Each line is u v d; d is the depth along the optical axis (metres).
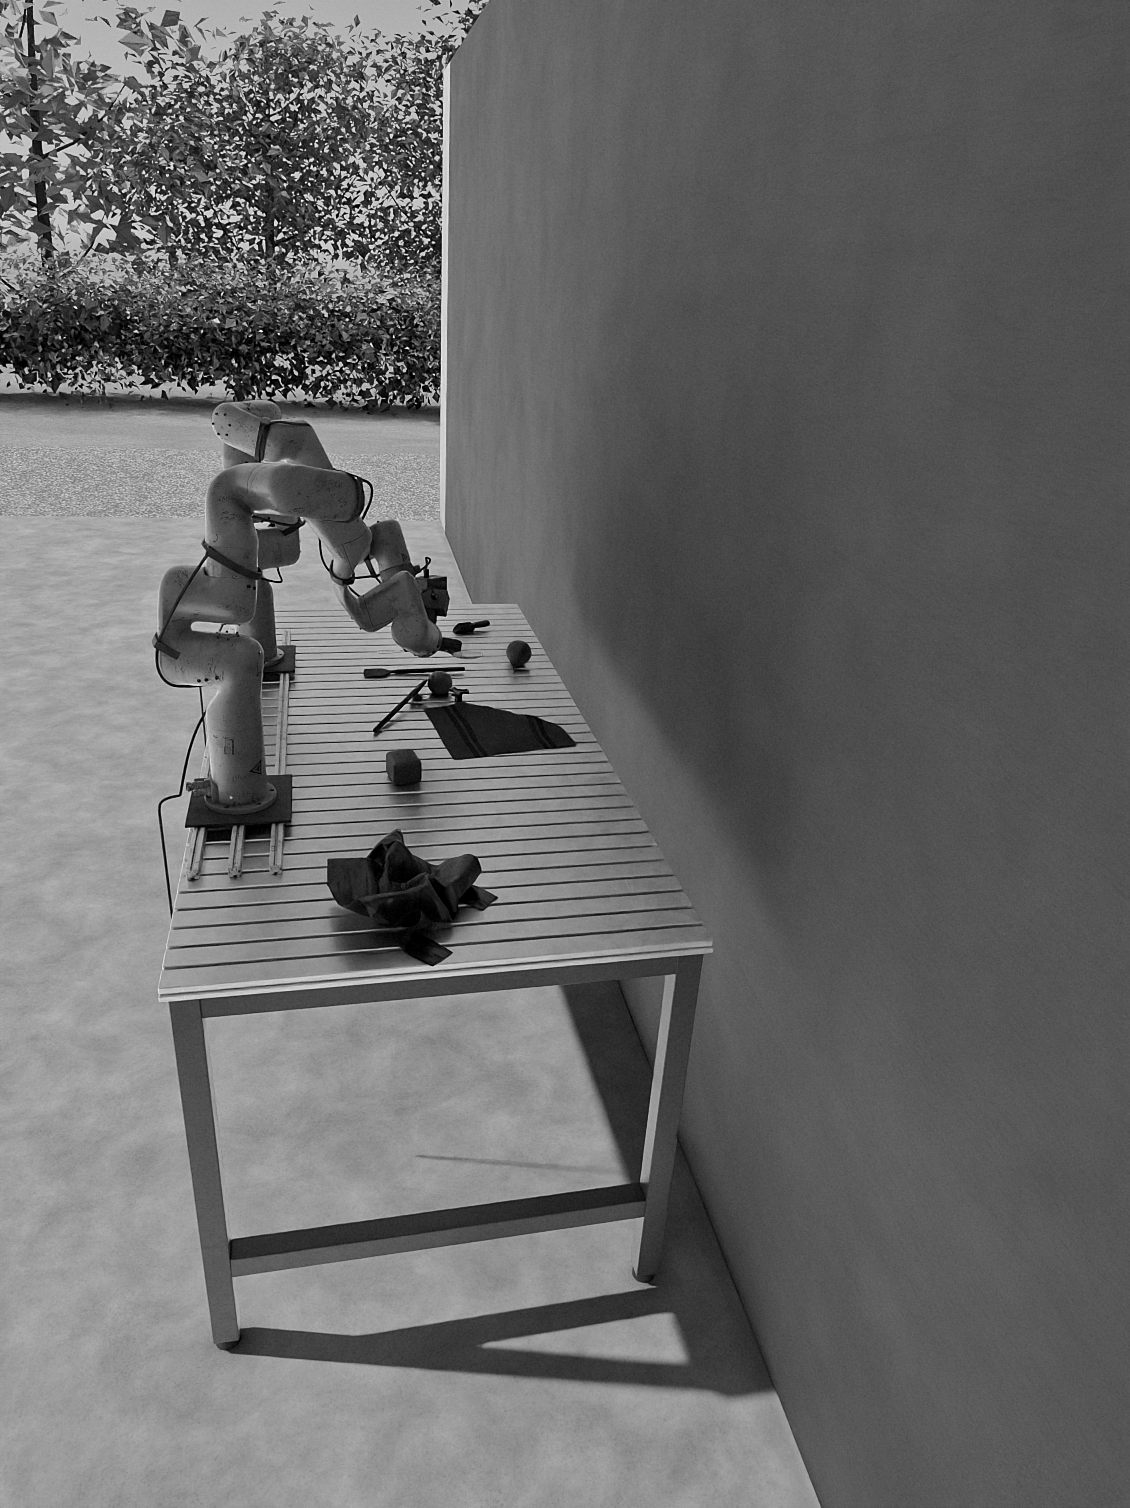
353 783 2.033
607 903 1.705
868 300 1.350
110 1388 1.722
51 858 3.158
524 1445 1.680
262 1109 2.298
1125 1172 0.944
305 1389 1.741
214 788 1.842
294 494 1.698
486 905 1.675
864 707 1.396
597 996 2.721
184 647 1.740
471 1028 2.580
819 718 1.531
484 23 4.556
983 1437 1.176
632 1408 1.745
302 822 1.883
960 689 1.176
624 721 2.614
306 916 1.622
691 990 1.672
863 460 1.377
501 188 4.241
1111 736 0.945
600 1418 1.727
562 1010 2.662
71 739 3.899
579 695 3.112
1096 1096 0.978
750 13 1.695
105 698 4.258
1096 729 0.963
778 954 1.707
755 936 1.803
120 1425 1.669
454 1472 1.636
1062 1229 1.032
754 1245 1.853
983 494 1.122
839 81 1.407
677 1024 1.697
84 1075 2.357
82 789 3.558
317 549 6.519
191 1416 1.689
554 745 2.241
